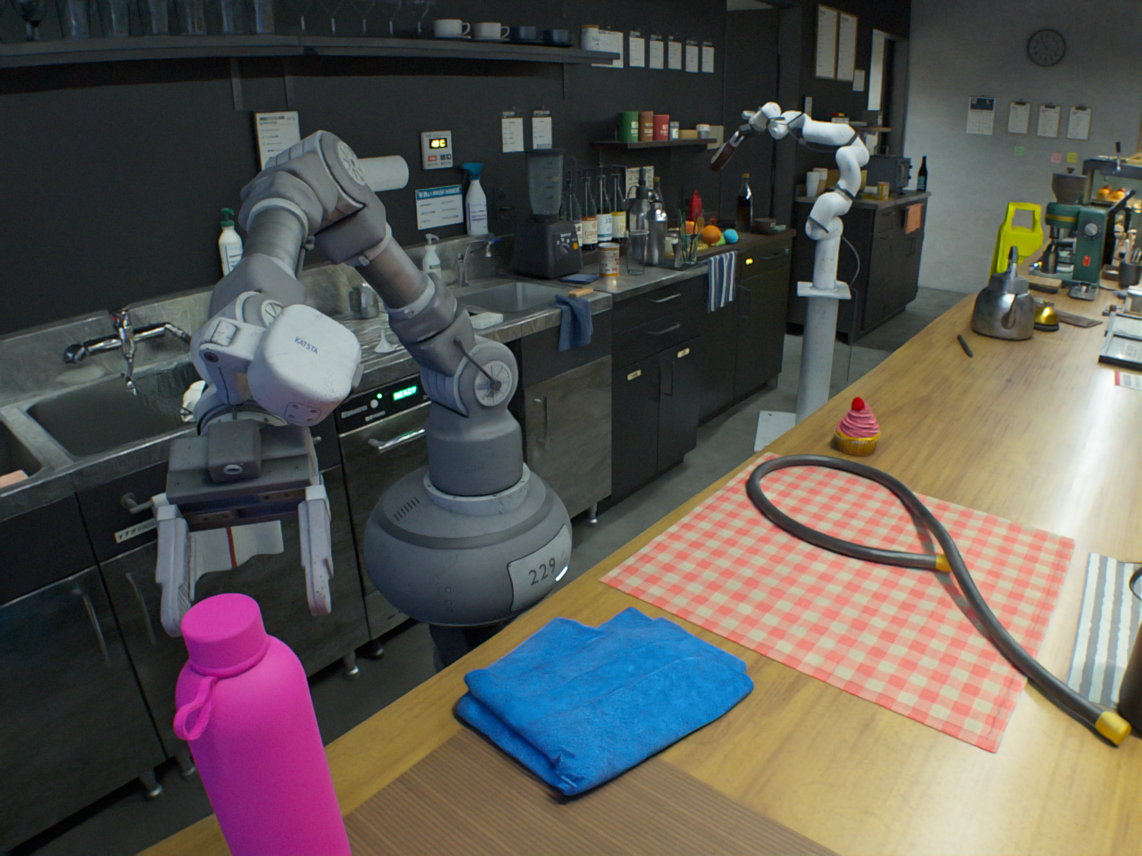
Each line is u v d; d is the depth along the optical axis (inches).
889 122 237.60
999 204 224.78
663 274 105.89
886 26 208.45
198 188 74.62
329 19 80.76
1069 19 193.90
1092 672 24.69
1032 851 18.37
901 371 55.10
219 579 61.78
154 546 56.55
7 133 59.18
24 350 62.80
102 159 66.39
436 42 83.22
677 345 111.76
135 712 57.85
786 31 168.73
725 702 23.99
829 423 46.18
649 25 124.68
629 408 105.68
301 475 19.40
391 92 89.76
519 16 102.23
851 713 23.84
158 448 55.10
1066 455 41.31
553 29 100.49
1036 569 30.83
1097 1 187.24
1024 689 24.28
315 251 87.39
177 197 73.15
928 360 57.49
